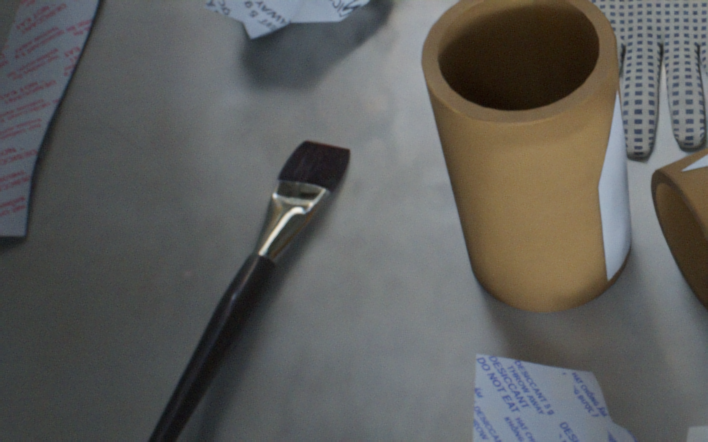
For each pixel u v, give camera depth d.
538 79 0.764
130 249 0.830
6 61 0.919
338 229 0.836
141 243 0.832
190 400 0.743
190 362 0.757
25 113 0.885
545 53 0.746
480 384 0.742
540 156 0.679
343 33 0.932
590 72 0.736
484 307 0.801
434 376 0.775
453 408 0.763
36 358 0.786
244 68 0.914
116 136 0.882
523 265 0.758
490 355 0.782
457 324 0.795
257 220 0.841
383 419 0.760
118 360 0.784
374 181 0.857
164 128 0.885
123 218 0.843
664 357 0.780
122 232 0.837
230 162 0.868
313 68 0.913
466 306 0.802
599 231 0.755
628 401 0.764
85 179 0.862
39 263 0.825
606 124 0.696
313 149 0.870
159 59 0.920
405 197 0.849
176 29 0.936
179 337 0.793
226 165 0.866
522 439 0.732
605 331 0.790
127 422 0.761
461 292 0.808
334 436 0.754
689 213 0.808
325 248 0.828
